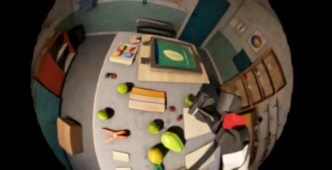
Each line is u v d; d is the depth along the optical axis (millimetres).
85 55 1296
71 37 1057
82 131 678
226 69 1899
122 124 347
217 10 1346
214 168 272
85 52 1325
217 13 1443
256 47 867
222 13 1383
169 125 414
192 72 599
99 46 1520
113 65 487
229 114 130
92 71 1216
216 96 1809
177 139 325
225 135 107
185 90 555
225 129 116
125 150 280
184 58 690
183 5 1344
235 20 1262
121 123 348
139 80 489
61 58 849
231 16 1314
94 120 299
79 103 872
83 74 1117
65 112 639
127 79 474
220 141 108
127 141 310
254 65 894
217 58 2227
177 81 557
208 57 2567
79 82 1021
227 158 70
